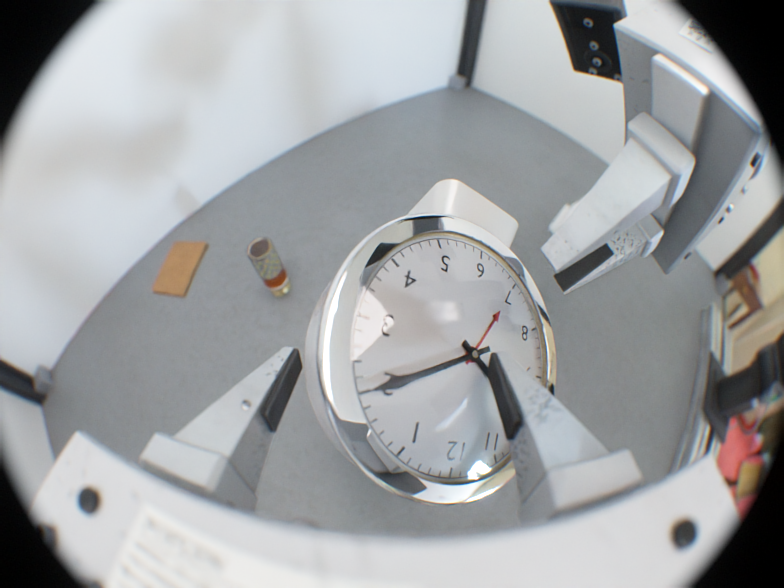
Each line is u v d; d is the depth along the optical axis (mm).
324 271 359
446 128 534
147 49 160
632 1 162
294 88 392
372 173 450
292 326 324
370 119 543
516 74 557
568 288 115
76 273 262
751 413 719
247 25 239
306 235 386
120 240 316
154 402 268
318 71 396
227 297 339
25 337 186
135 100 203
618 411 275
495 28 478
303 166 460
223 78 286
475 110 593
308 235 386
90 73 115
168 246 380
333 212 406
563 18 85
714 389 226
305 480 247
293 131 464
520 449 66
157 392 275
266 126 413
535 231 404
